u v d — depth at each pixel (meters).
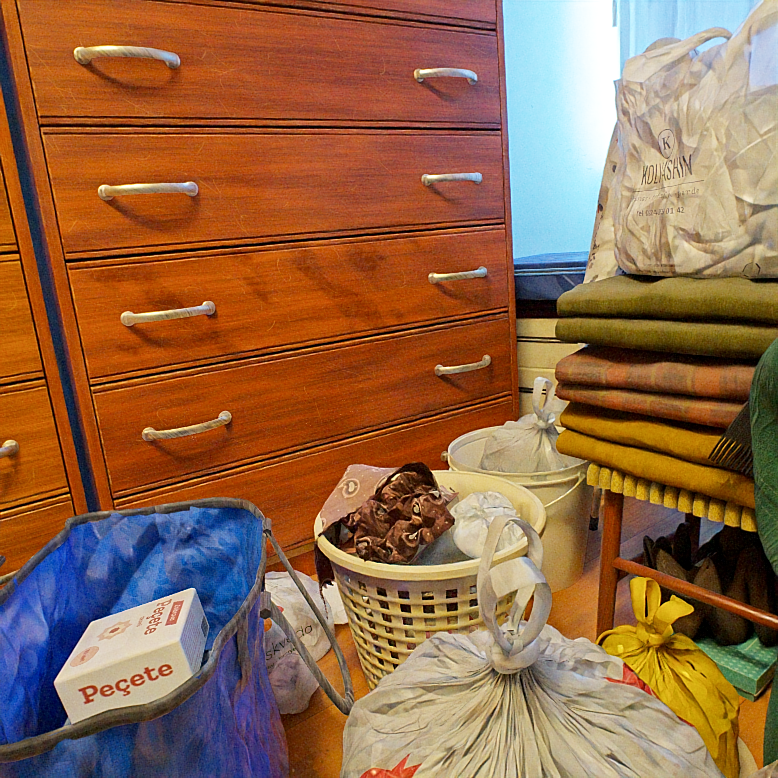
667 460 0.829
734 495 0.755
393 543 0.788
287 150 1.109
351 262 1.209
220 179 1.057
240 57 1.042
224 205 1.067
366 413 1.280
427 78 1.233
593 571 1.221
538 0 1.983
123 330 1.015
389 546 0.785
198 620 0.726
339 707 0.601
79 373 0.990
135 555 0.797
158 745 0.447
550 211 2.151
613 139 1.148
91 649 0.657
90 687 0.626
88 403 1.004
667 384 0.794
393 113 1.206
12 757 0.419
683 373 0.779
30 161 0.922
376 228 1.229
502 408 1.473
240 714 0.558
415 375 1.329
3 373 0.959
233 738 0.525
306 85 1.108
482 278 1.382
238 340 1.117
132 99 0.968
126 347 1.021
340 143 1.159
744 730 0.815
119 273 0.998
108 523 0.781
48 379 0.997
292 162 1.117
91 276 0.978
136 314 1.002
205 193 1.048
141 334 1.030
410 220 1.263
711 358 0.794
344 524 0.888
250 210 1.092
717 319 0.745
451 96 1.268
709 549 0.972
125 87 0.961
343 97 1.148
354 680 0.977
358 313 1.235
